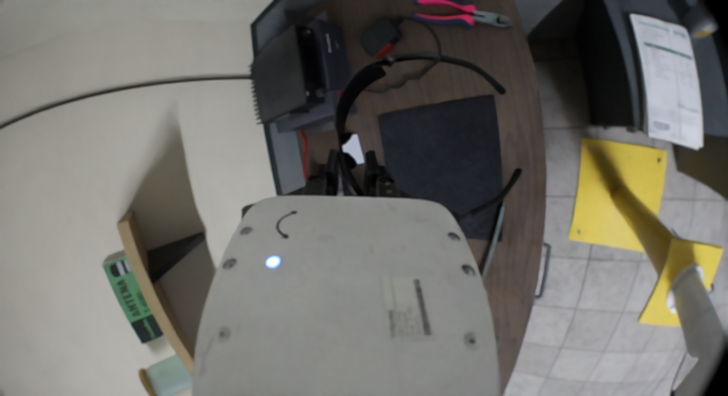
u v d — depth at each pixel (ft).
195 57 1.511
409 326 0.186
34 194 0.674
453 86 1.210
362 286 0.224
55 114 0.758
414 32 1.247
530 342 3.711
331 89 1.413
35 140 0.650
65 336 0.722
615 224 2.346
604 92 1.552
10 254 0.455
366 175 0.530
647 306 0.740
